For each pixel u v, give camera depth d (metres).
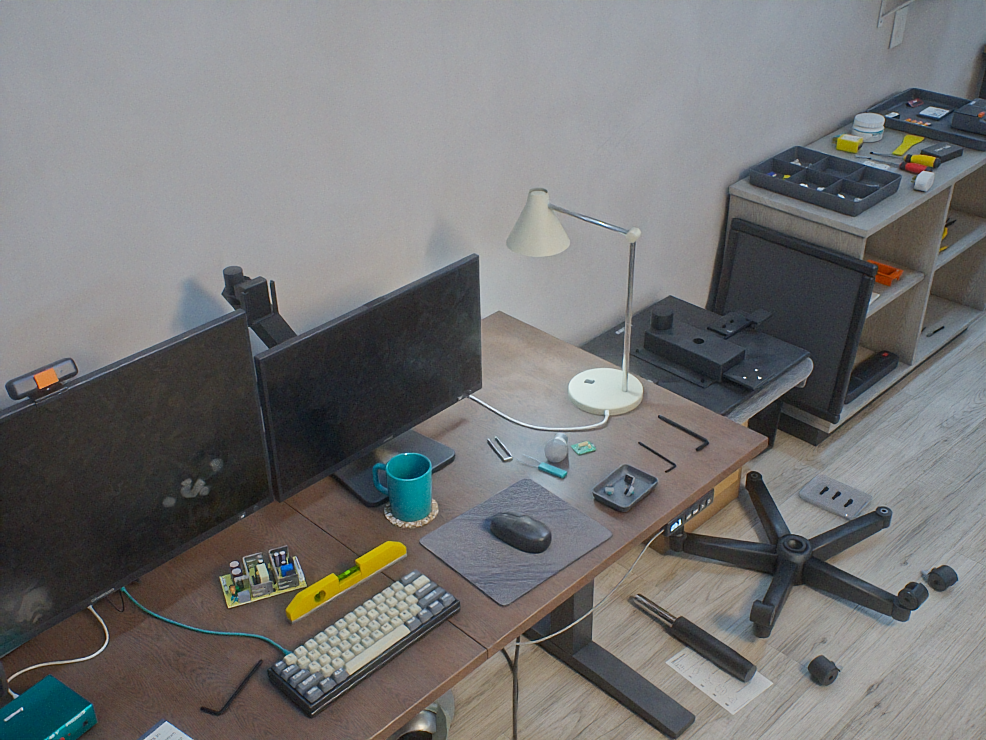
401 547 1.959
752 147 3.311
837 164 3.302
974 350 3.867
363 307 1.985
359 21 2.156
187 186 2.027
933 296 3.992
